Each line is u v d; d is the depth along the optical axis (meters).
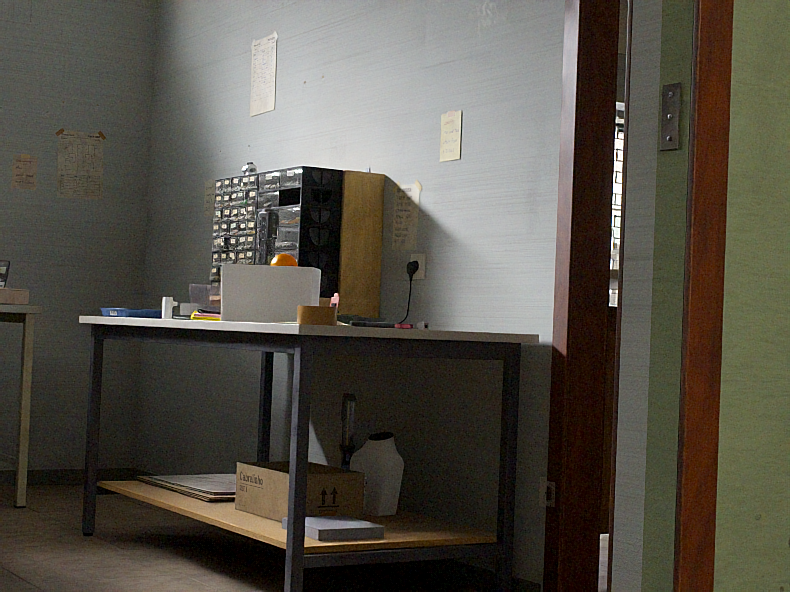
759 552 1.905
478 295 4.075
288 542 3.442
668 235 1.859
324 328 3.428
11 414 5.977
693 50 1.836
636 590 1.877
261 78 5.372
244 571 4.150
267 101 5.317
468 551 3.717
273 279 3.907
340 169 4.813
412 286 4.382
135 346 6.280
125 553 4.378
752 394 1.899
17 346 5.991
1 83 5.957
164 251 6.115
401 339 3.605
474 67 4.152
